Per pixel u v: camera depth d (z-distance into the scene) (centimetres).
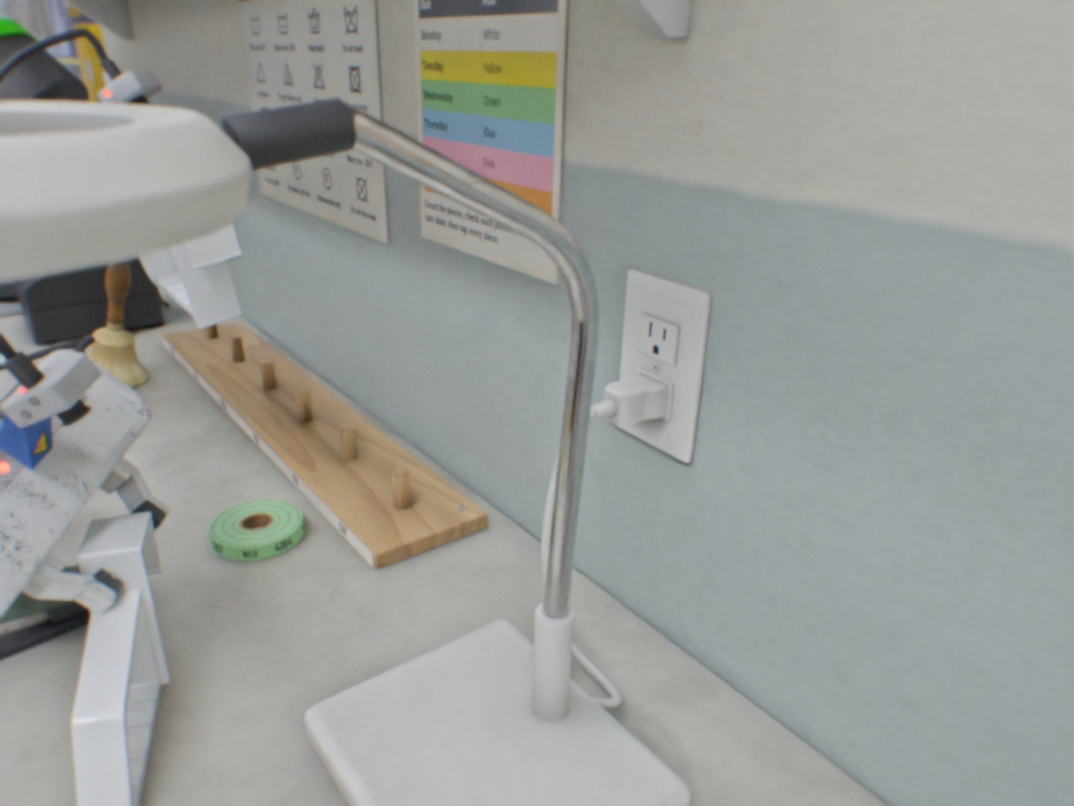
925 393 37.7
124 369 95.4
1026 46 31.1
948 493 38.0
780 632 48.7
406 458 77.9
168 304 125.1
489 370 69.0
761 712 50.5
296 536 66.2
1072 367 32.4
